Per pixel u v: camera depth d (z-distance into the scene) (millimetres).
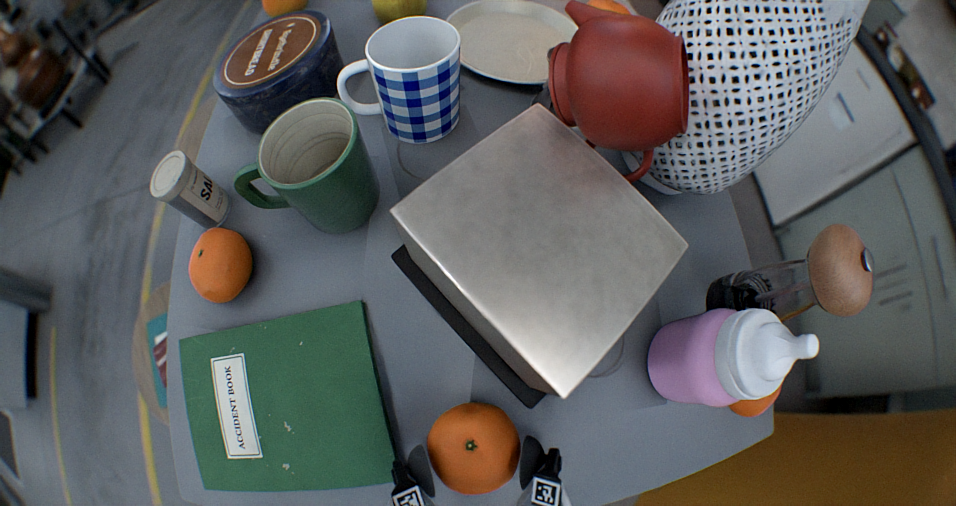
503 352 226
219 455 213
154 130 1175
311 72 280
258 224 289
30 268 861
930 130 364
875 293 630
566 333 176
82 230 985
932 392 448
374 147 319
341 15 388
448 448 207
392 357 264
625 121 169
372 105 306
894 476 191
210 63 1316
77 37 1530
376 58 260
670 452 250
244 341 246
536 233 192
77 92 1332
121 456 722
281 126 222
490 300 179
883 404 644
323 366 247
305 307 271
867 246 664
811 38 104
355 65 248
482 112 338
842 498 273
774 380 153
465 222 191
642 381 269
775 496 434
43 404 658
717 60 158
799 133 908
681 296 293
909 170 434
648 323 284
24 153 914
